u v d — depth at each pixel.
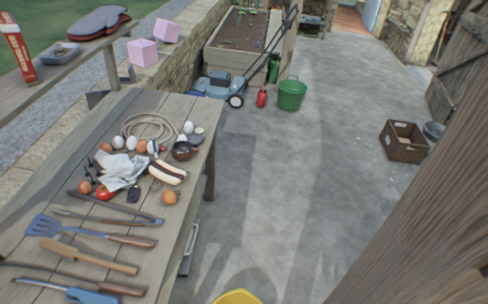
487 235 0.165
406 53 4.325
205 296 1.418
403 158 2.387
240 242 1.678
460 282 0.184
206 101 1.435
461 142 0.201
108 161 0.981
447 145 0.219
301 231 1.780
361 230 1.826
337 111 3.011
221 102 1.441
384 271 0.288
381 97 3.373
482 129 0.180
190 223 1.450
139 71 2.020
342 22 6.048
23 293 0.642
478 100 0.187
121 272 0.719
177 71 2.617
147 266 0.740
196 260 1.567
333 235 1.777
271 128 2.650
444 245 0.200
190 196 0.939
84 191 0.875
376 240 0.321
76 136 1.125
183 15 3.235
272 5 5.031
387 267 0.283
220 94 2.830
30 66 0.699
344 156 2.418
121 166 0.924
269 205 1.920
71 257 0.695
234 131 2.556
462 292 0.186
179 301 1.385
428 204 0.233
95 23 1.007
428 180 0.239
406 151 2.336
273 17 4.180
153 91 1.462
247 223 1.787
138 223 0.821
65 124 1.467
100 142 1.111
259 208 1.891
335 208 1.954
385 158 2.447
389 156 2.428
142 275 0.720
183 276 1.484
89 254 0.745
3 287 0.652
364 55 4.500
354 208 1.970
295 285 1.505
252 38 3.519
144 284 0.701
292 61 4.008
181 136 1.096
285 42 2.869
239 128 2.601
